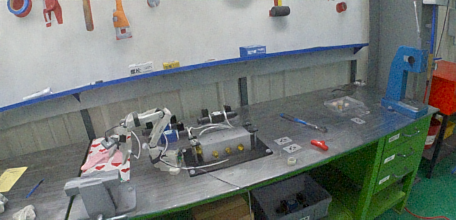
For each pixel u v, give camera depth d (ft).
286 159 3.043
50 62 3.406
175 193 2.616
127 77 3.629
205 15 4.066
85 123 3.987
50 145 3.957
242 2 4.200
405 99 3.952
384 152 3.636
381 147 3.567
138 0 3.609
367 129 3.504
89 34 3.510
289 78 5.254
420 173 5.997
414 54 3.433
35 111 3.538
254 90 4.998
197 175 2.896
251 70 4.705
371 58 5.715
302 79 5.381
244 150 3.227
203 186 2.701
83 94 3.777
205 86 4.672
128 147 2.723
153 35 3.886
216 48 4.331
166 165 3.029
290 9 4.552
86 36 3.502
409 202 5.105
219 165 2.999
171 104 4.558
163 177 2.913
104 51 3.687
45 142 3.904
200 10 4.008
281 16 4.540
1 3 2.773
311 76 5.406
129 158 3.383
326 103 4.488
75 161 3.384
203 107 4.785
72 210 2.361
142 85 4.096
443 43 7.102
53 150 3.771
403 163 4.042
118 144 2.653
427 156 5.841
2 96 3.228
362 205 4.041
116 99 4.012
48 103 3.591
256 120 4.229
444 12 6.677
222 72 4.521
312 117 4.120
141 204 2.465
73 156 3.534
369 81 5.943
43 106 3.571
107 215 2.093
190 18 3.999
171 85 4.275
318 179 5.702
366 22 5.514
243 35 4.418
